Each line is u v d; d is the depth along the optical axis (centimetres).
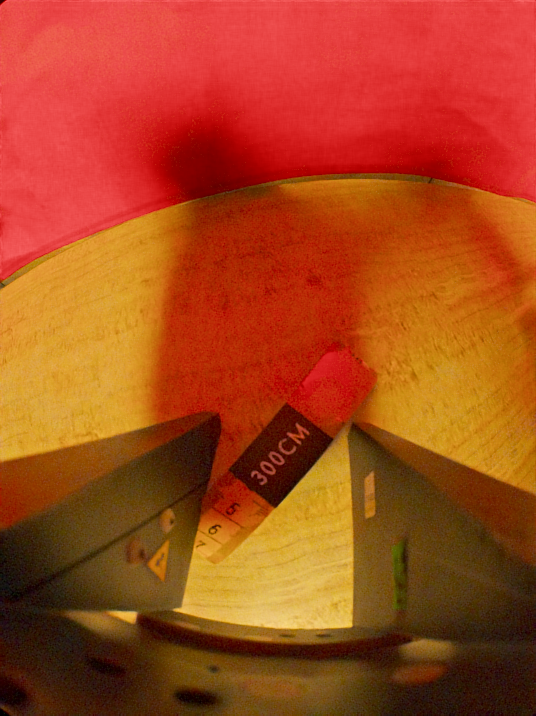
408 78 7.8
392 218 14.4
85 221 13.0
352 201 14.7
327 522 9.5
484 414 10.7
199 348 11.8
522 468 9.6
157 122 8.8
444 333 12.0
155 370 11.5
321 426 8.7
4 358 11.7
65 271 13.5
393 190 15.4
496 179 15.0
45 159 7.6
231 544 7.4
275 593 8.4
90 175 10.1
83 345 11.9
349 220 14.2
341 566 8.8
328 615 7.9
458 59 5.5
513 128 9.0
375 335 11.9
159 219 14.4
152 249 13.6
